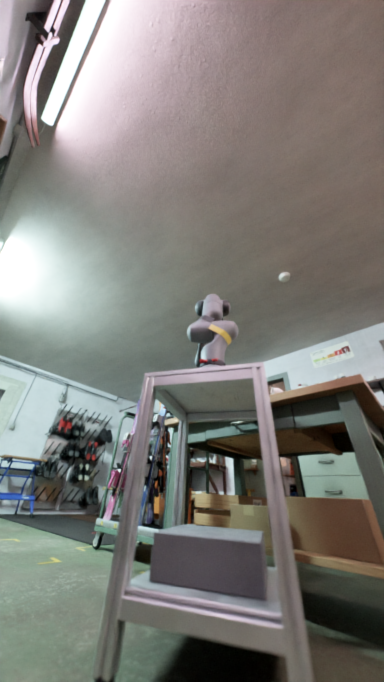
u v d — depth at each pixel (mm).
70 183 1796
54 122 1504
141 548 1747
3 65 1010
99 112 1454
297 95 1352
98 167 1699
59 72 1272
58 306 2997
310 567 1490
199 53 1242
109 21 1172
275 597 535
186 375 797
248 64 1265
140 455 685
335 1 1095
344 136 1491
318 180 1698
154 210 1934
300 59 1242
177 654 583
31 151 1639
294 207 1860
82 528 2526
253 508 976
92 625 689
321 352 3315
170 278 2524
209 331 1114
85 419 4858
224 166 1656
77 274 2542
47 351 3978
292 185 1733
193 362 4046
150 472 1649
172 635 662
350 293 2574
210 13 1139
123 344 3675
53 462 3874
